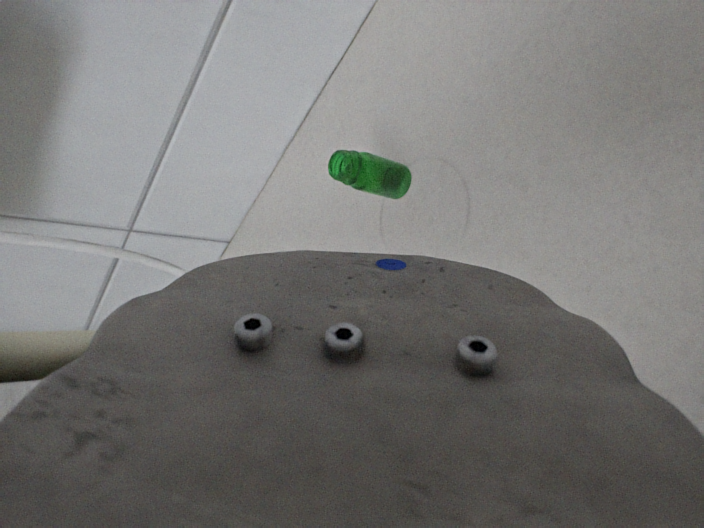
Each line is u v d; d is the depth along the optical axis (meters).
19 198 0.319
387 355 0.076
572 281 0.207
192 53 0.292
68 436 0.056
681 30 0.183
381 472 0.054
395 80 0.296
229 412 0.060
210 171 0.368
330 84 0.344
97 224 0.362
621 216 0.194
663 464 0.056
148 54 0.282
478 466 0.055
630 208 0.192
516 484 0.053
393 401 0.064
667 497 0.053
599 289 0.198
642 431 0.061
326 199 0.338
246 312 0.084
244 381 0.067
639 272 0.188
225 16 0.283
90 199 0.343
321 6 0.302
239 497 0.050
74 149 0.308
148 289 0.445
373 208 0.302
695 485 0.054
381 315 0.086
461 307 0.091
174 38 0.281
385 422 0.060
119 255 0.317
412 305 0.091
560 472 0.055
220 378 0.067
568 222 0.210
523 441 0.058
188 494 0.050
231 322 0.081
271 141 0.370
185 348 0.075
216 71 0.307
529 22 0.231
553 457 0.056
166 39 0.279
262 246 0.397
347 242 0.318
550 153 0.218
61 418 0.058
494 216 0.237
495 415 0.062
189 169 0.358
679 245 0.178
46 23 0.249
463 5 0.261
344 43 0.330
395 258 0.112
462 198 0.252
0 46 0.248
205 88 0.313
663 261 0.182
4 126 0.280
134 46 0.275
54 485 0.051
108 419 0.058
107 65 0.277
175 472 0.053
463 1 0.261
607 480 0.054
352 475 0.053
